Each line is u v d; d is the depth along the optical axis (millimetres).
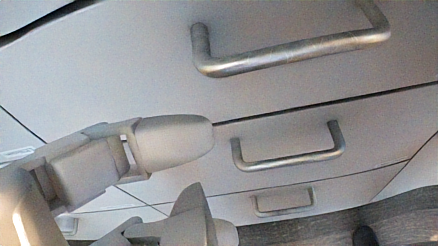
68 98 188
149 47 155
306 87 201
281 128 252
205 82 186
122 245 123
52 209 98
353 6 139
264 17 144
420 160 396
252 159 311
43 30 135
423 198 669
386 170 405
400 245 625
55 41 144
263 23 147
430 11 142
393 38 160
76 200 97
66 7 137
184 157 111
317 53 120
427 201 663
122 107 203
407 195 687
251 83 191
